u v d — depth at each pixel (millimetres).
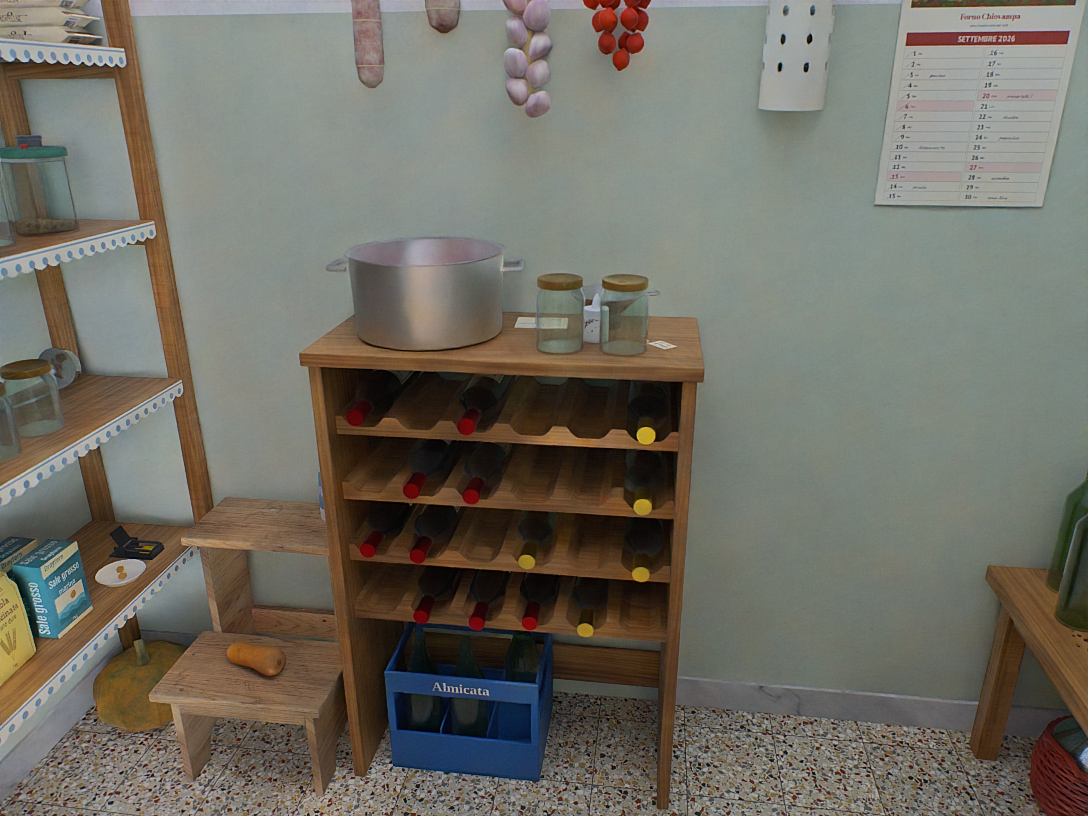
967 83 1392
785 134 1464
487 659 1954
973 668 1802
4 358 1638
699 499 1745
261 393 1797
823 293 1555
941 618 1768
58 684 1415
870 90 1420
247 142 1601
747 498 1729
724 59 1434
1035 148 1413
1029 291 1503
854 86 1421
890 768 1750
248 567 1915
